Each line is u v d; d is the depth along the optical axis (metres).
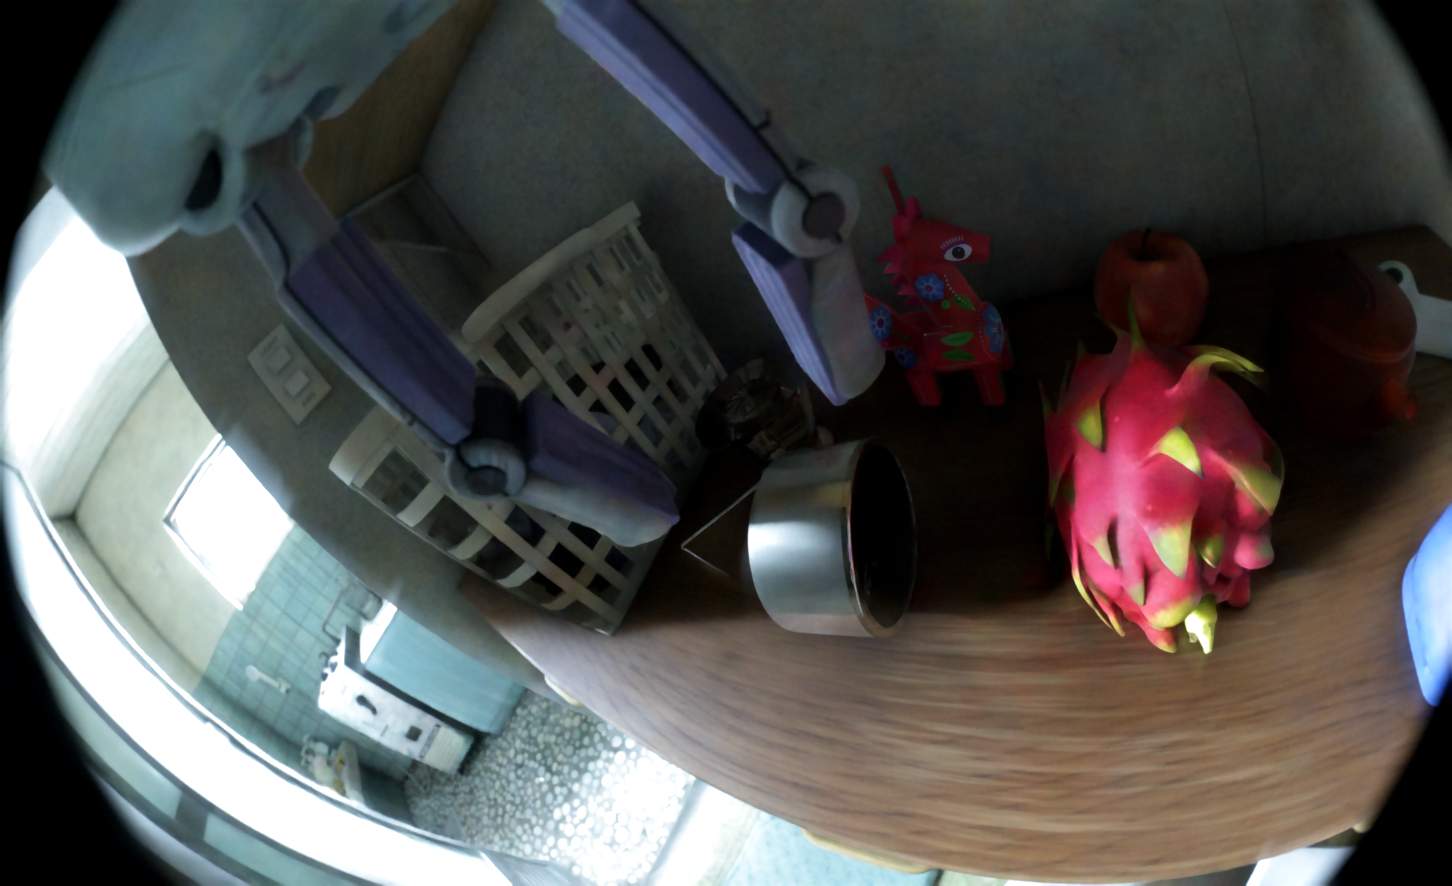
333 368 0.375
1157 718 0.070
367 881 0.178
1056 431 0.120
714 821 0.686
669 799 0.782
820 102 0.235
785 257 0.053
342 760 0.857
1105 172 0.183
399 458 0.437
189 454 0.749
